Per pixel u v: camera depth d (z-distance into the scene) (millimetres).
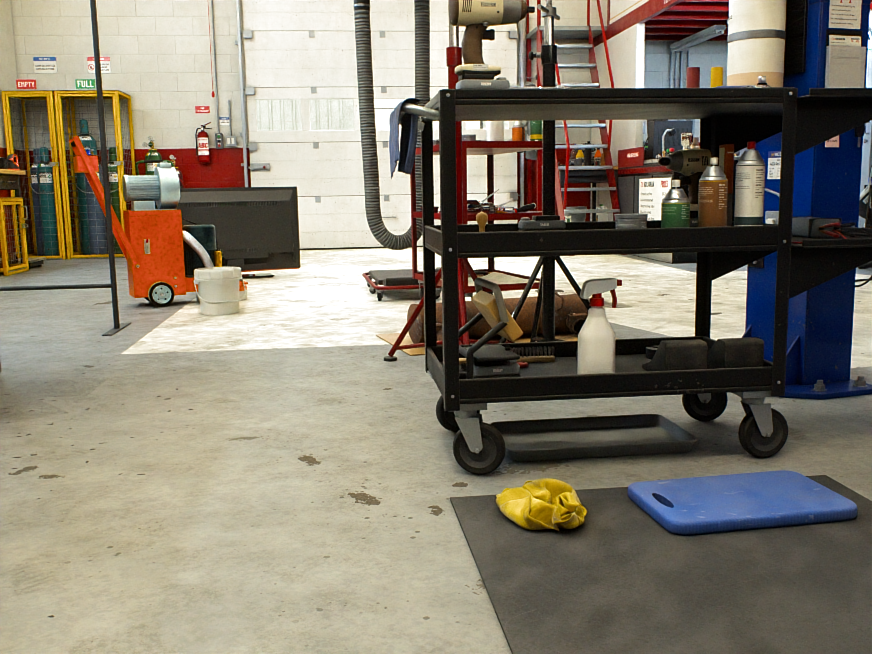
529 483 1826
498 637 1326
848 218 2832
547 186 3276
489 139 4379
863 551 1597
